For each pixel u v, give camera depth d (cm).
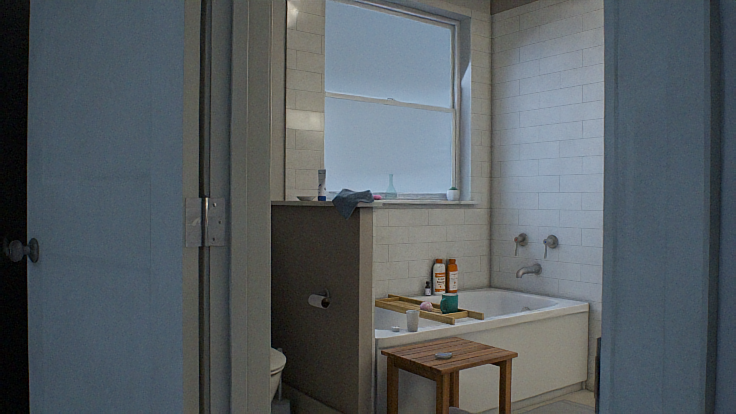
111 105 126.6
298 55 307.9
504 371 237.2
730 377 38.6
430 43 379.3
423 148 373.9
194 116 108.9
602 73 328.4
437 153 381.0
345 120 338.9
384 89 357.9
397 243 348.5
